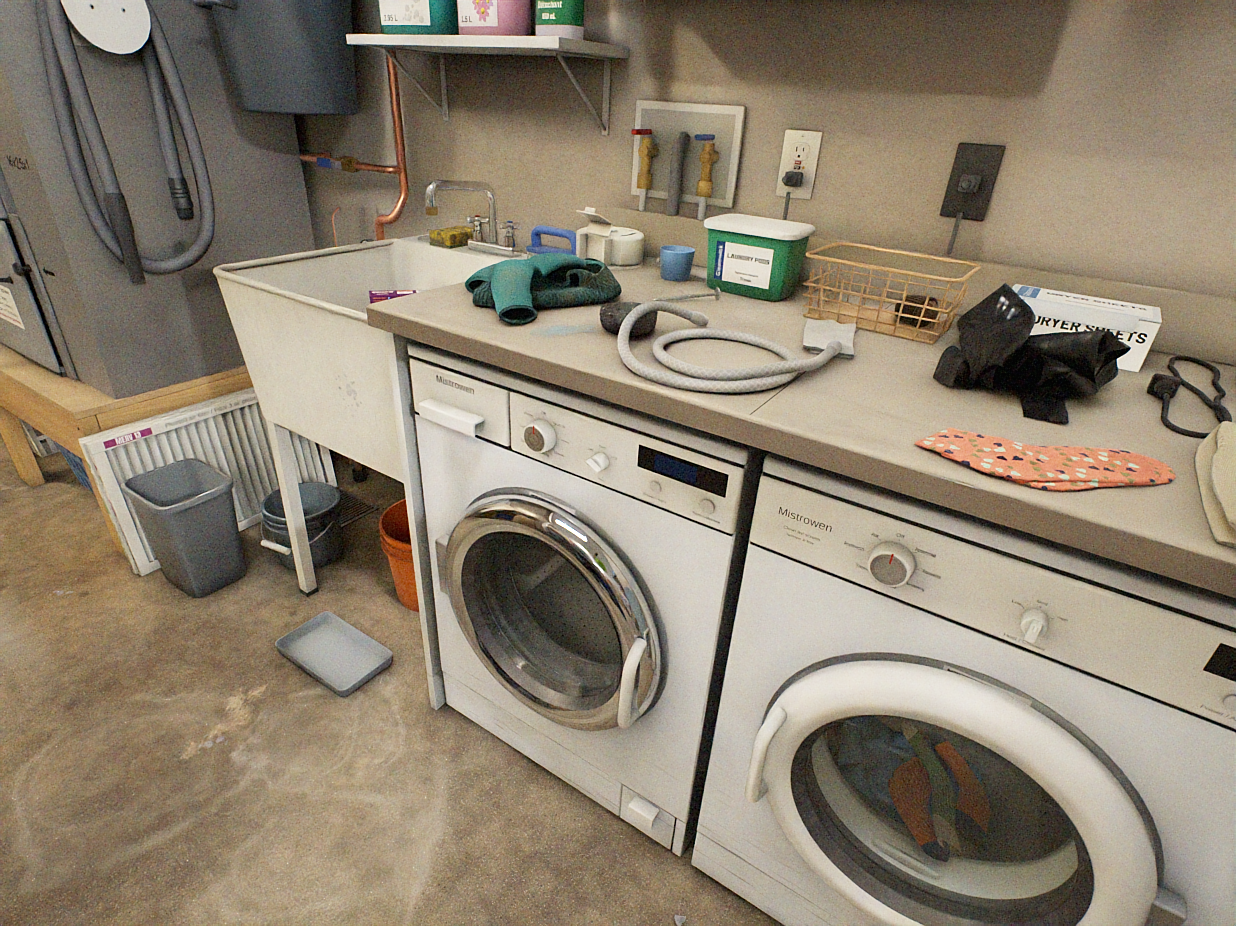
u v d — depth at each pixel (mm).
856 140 1182
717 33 1241
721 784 1070
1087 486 625
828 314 1098
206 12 1639
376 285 1709
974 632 734
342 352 1227
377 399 1231
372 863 1194
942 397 814
